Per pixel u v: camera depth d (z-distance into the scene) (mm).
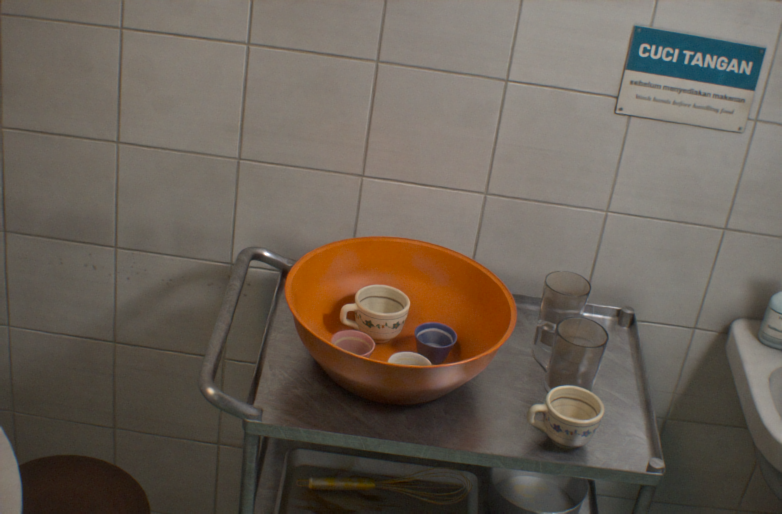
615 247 1981
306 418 1686
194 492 2304
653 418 1753
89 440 2255
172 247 2029
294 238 2007
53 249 2045
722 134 1868
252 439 1652
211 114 1902
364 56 1839
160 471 2283
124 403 2204
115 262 2053
